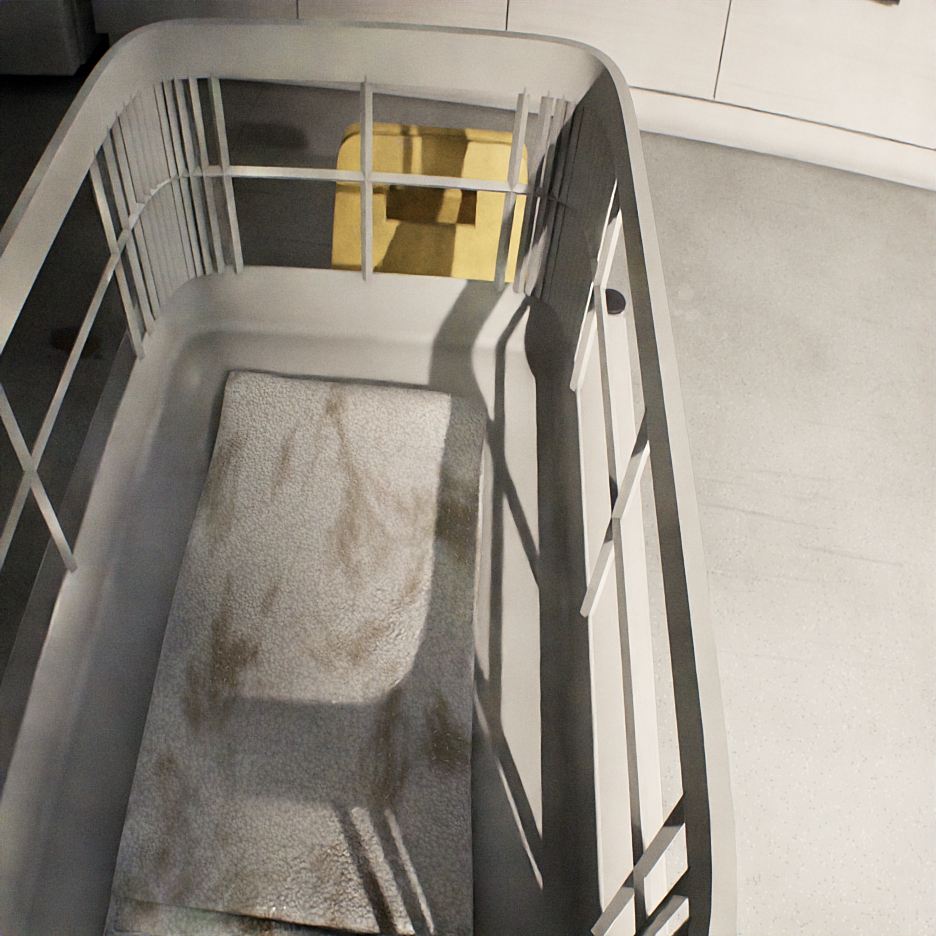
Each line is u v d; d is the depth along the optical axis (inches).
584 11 79.27
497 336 30.16
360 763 20.81
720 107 85.31
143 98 25.47
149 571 24.48
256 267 29.07
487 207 39.36
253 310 29.88
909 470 63.94
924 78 77.55
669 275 74.85
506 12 80.27
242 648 22.32
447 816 20.27
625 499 19.97
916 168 85.43
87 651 22.80
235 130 84.28
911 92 78.56
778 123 85.29
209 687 21.56
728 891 11.80
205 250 28.58
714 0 76.93
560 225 27.61
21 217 19.41
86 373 65.00
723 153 86.53
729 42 78.92
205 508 24.58
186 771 20.28
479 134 38.73
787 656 54.48
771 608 56.46
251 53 25.39
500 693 23.03
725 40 78.88
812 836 47.86
